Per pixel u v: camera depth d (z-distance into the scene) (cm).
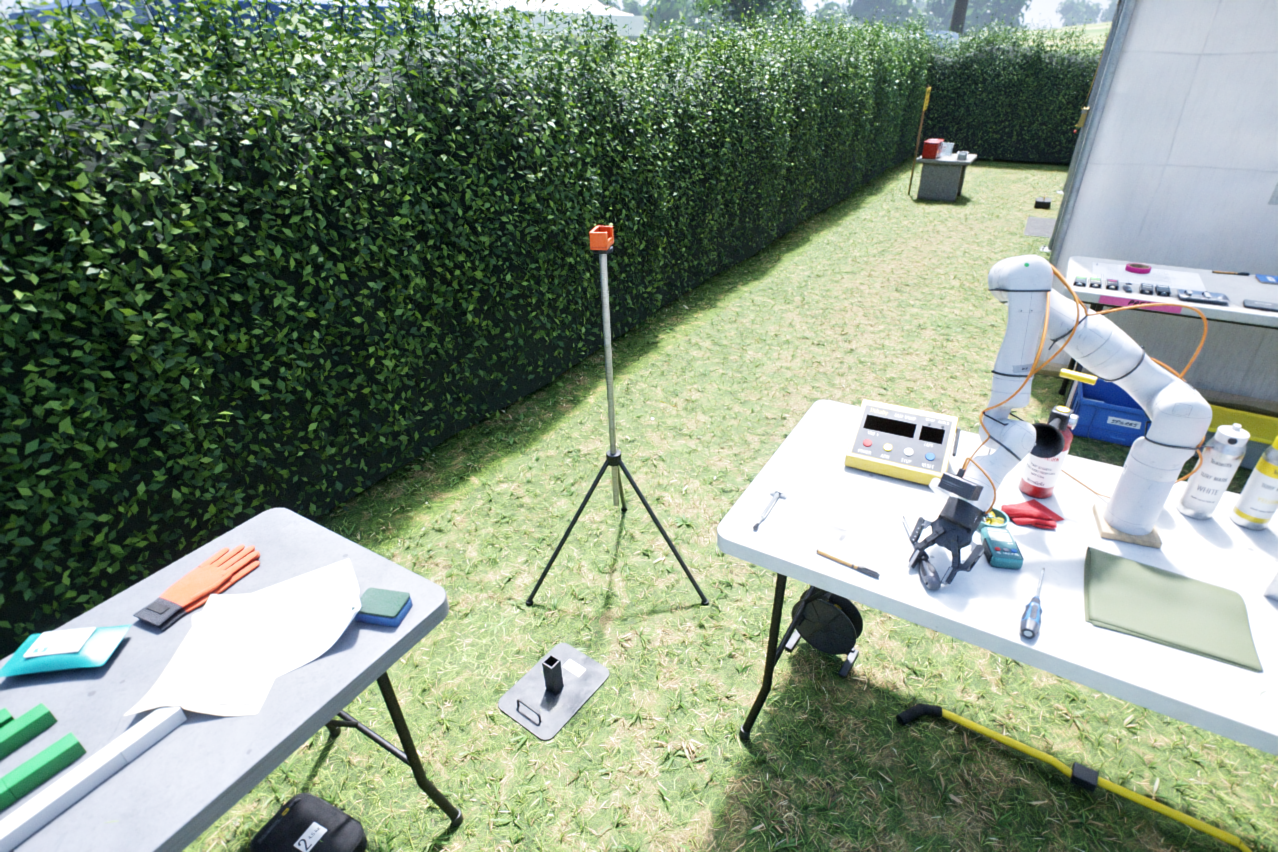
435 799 157.0
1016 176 924.2
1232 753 176.7
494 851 159.1
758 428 332.3
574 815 165.4
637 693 197.2
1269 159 288.8
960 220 707.2
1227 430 139.2
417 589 133.9
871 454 165.1
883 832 161.0
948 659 205.6
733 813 165.8
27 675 117.2
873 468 164.7
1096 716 187.2
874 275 546.6
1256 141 288.4
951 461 170.4
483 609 228.4
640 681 199.7
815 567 137.0
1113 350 125.9
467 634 218.7
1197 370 336.7
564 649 211.7
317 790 173.3
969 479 131.8
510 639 216.5
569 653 210.3
